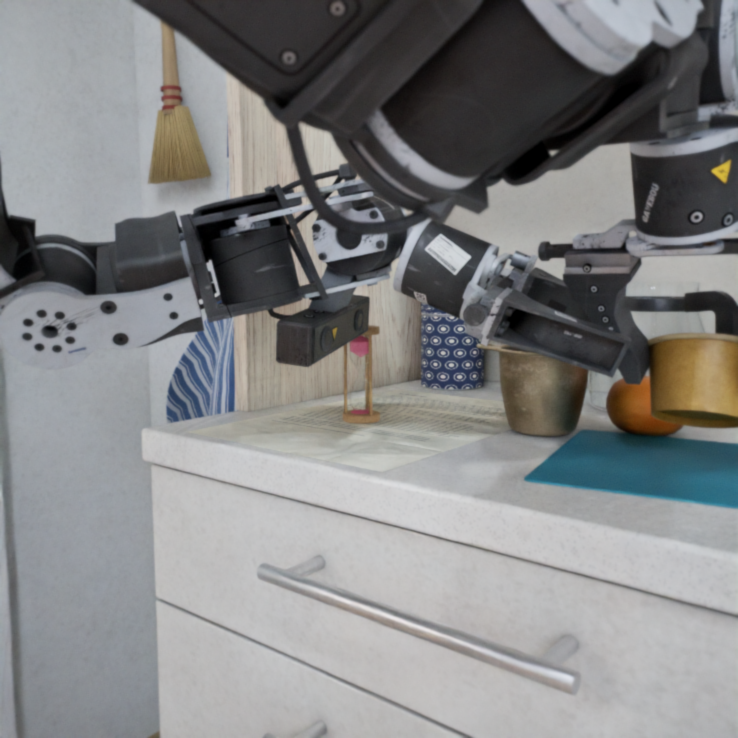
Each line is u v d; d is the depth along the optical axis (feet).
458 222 3.096
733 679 1.217
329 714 1.812
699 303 2.225
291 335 1.684
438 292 1.673
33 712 4.261
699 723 1.258
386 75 0.653
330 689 1.802
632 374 1.602
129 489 4.625
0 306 1.536
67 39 4.124
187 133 3.993
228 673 2.045
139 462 4.666
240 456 1.888
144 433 2.142
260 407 2.430
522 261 1.817
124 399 4.551
